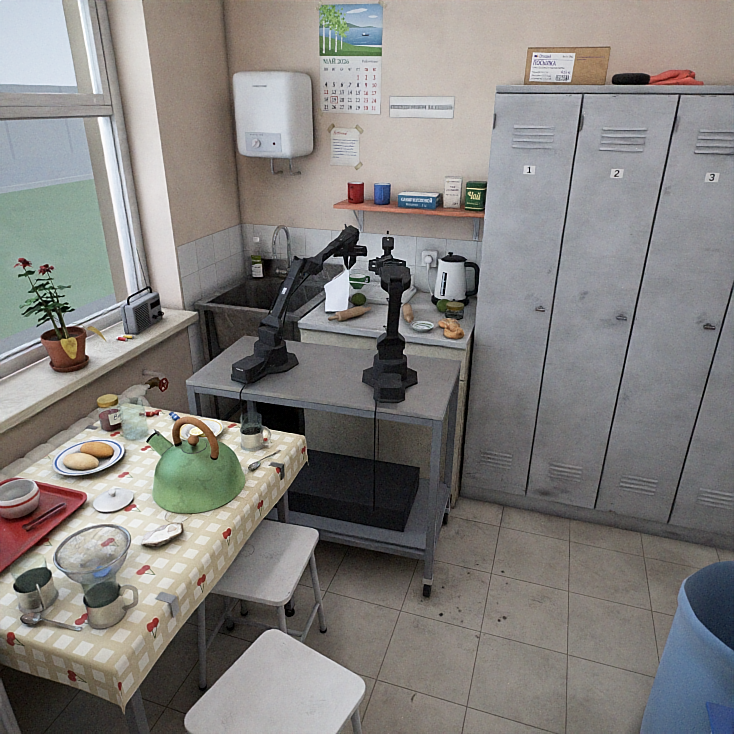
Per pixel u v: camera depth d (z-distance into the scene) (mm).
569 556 2454
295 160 2910
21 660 1217
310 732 1301
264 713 1341
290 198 2998
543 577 2345
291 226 3058
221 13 2719
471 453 2679
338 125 2776
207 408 3064
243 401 3302
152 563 1384
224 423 1982
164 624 1270
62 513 1544
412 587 2292
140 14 2251
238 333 2807
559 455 2544
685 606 1449
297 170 2928
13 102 1963
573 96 1994
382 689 1895
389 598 2240
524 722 1798
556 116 2034
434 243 2854
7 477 1802
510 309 2356
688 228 2043
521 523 2644
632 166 2022
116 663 1139
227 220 3007
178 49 2466
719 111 1884
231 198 3015
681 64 2273
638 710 1836
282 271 3100
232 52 2796
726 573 1581
